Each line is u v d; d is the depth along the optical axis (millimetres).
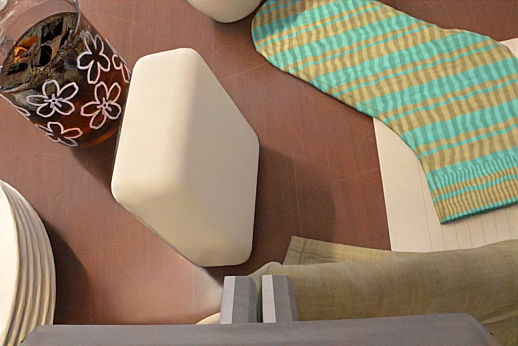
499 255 269
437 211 349
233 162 363
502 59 373
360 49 413
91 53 410
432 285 238
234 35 464
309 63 422
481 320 281
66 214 445
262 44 444
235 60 453
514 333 301
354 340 129
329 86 409
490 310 265
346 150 390
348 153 388
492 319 283
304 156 398
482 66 376
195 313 376
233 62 452
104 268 413
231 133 365
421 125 373
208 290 380
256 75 440
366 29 419
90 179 451
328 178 385
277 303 177
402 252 347
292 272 209
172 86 325
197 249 356
